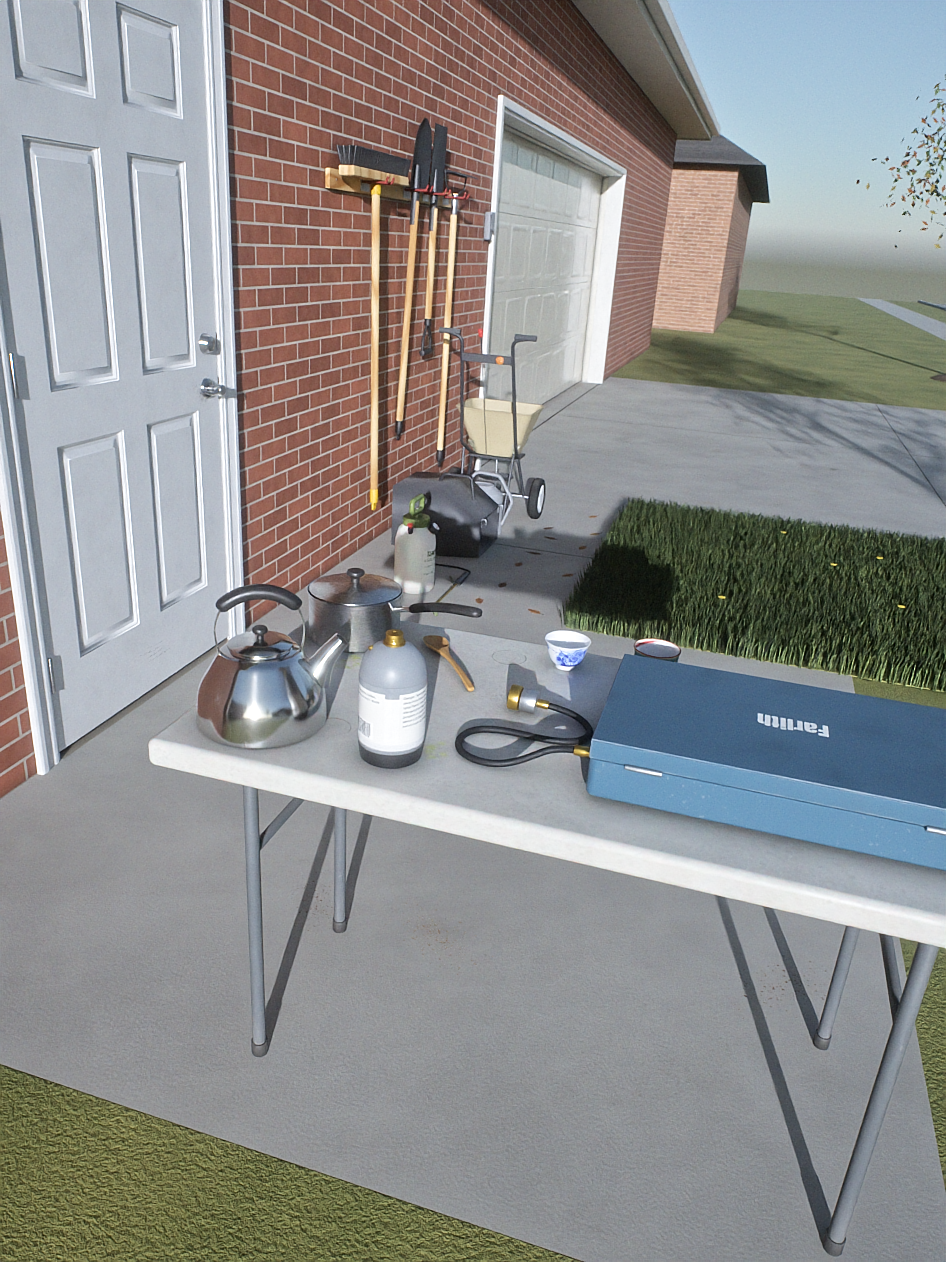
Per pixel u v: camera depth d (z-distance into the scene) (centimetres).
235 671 136.2
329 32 340.3
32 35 211.8
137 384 268.5
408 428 489.7
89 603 264.7
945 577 440.4
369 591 171.1
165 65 257.2
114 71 238.4
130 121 247.2
